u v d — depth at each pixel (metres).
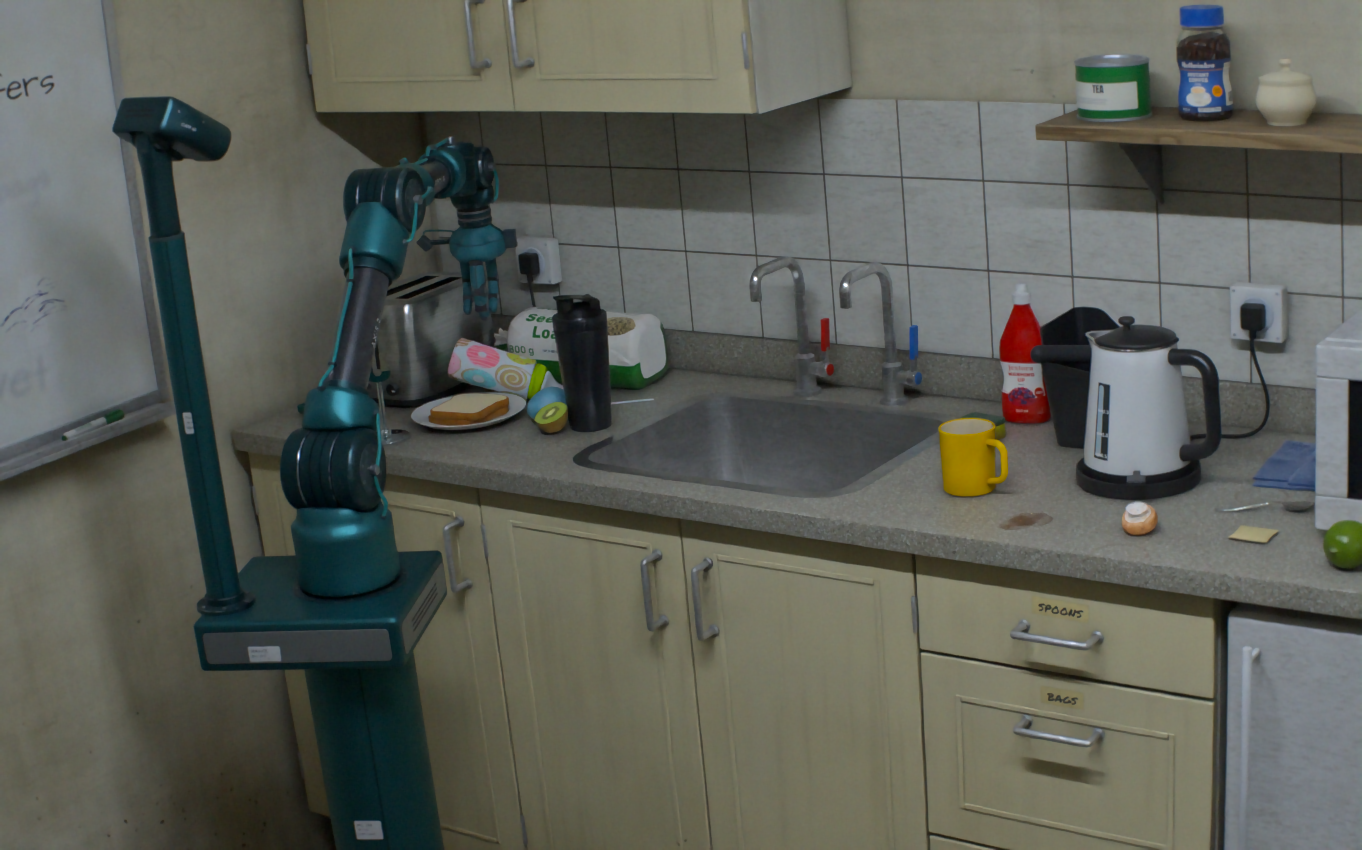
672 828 3.271
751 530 2.993
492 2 3.336
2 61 3.086
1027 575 2.740
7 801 3.256
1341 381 2.534
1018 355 3.177
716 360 3.651
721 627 3.080
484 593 3.359
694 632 3.117
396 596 2.990
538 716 3.373
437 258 3.998
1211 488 2.845
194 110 2.778
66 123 3.207
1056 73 3.120
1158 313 3.133
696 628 3.058
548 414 3.373
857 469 3.388
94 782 3.410
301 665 2.946
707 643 3.108
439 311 3.618
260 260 3.616
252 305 3.612
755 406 3.479
